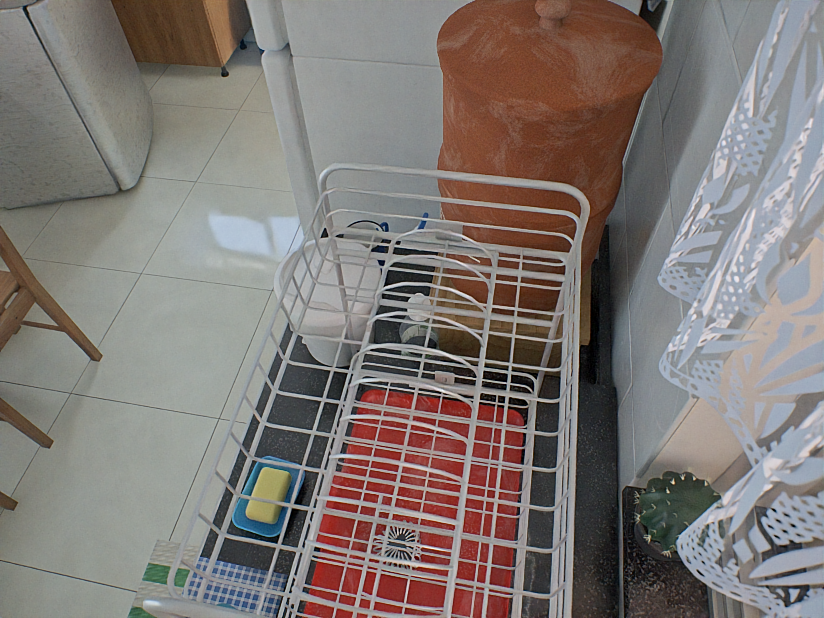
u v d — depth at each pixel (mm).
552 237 812
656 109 889
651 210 843
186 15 2995
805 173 251
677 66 795
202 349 2223
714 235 409
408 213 1390
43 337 2279
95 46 2407
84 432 2030
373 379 448
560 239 819
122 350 2232
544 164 721
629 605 682
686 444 657
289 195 2719
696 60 709
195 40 3100
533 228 800
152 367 2182
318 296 953
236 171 2833
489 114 694
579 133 687
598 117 670
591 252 905
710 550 318
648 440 708
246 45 3506
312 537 431
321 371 1095
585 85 657
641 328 812
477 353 1062
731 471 683
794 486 688
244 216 2646
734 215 531
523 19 723
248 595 866
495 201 790
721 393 568
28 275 1844
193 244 2552
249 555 901
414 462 843
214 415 2055
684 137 721
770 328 483
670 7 910
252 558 899
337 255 691
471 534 732
